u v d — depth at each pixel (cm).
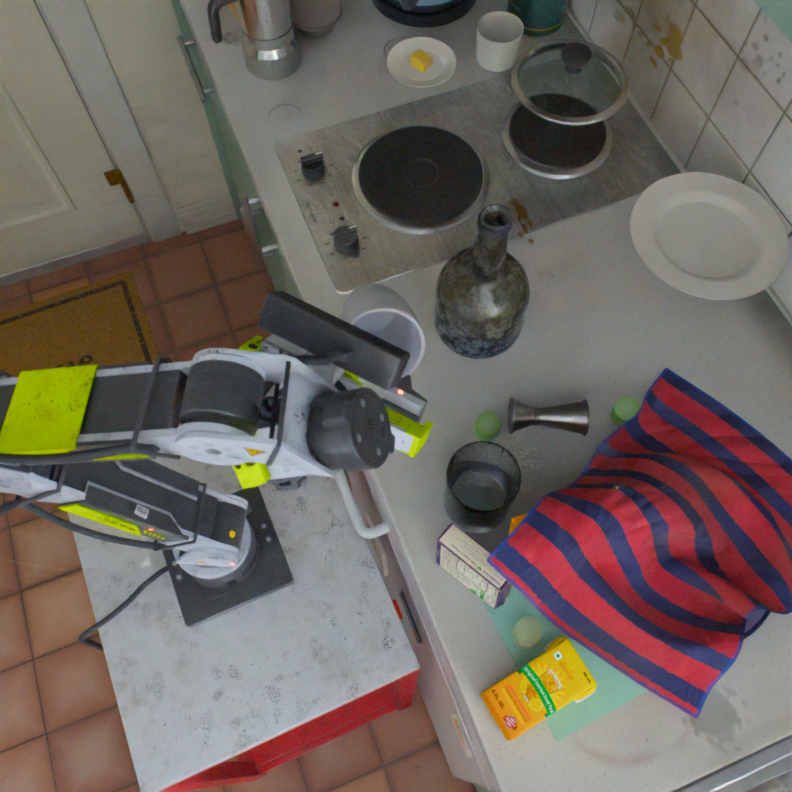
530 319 101.0
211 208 212.6
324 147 113.5
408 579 97.2
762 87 91.9
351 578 98.6
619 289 103.0
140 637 95.5
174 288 210.0
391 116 116.2
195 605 95.7
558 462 92.2
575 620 82.0
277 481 60.9
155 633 95.7
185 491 81.0
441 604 84.9
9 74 159.2
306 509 102.6
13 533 180.2
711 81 100.1
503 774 77.5
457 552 80.0
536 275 104.0
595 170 111.5
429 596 85.3
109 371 58.5
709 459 92.1
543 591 79.5
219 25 109.6
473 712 80.1
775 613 84.4
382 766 158.6
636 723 79.6
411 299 102.3
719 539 85.7
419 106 117.0
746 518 86.9
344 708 149.6
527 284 90.8
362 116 116.2
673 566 85.2
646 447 92.8
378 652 94.6
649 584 84.7
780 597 81.8
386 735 161.1
